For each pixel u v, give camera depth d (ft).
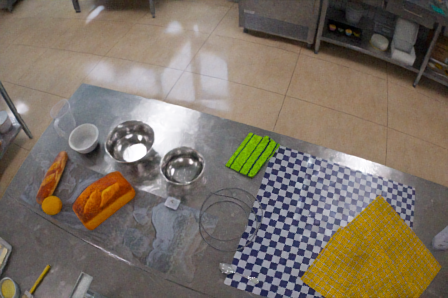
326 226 3.557
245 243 3.477
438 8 6.749
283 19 9.160
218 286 3.202
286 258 3.360
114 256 3.391
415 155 7.438
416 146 7.606
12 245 3.372
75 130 4.179
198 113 4.560
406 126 8.005
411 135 7.822
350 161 4.064
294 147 4.205
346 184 3.863
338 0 9.940
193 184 3.916
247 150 4.154
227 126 4.418
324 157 4.107
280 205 3.733
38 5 13.138
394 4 7.129
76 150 4.097
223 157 4.132
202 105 8.439
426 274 3.082
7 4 12.643
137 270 3.296
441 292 2.910
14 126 7.387
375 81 9.033
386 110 8.339
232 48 9.839
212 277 3.261
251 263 3.342
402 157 7.412
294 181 3.911
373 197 3.741
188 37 10.248
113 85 9.008
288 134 7.860
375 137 7.786
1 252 3.285
